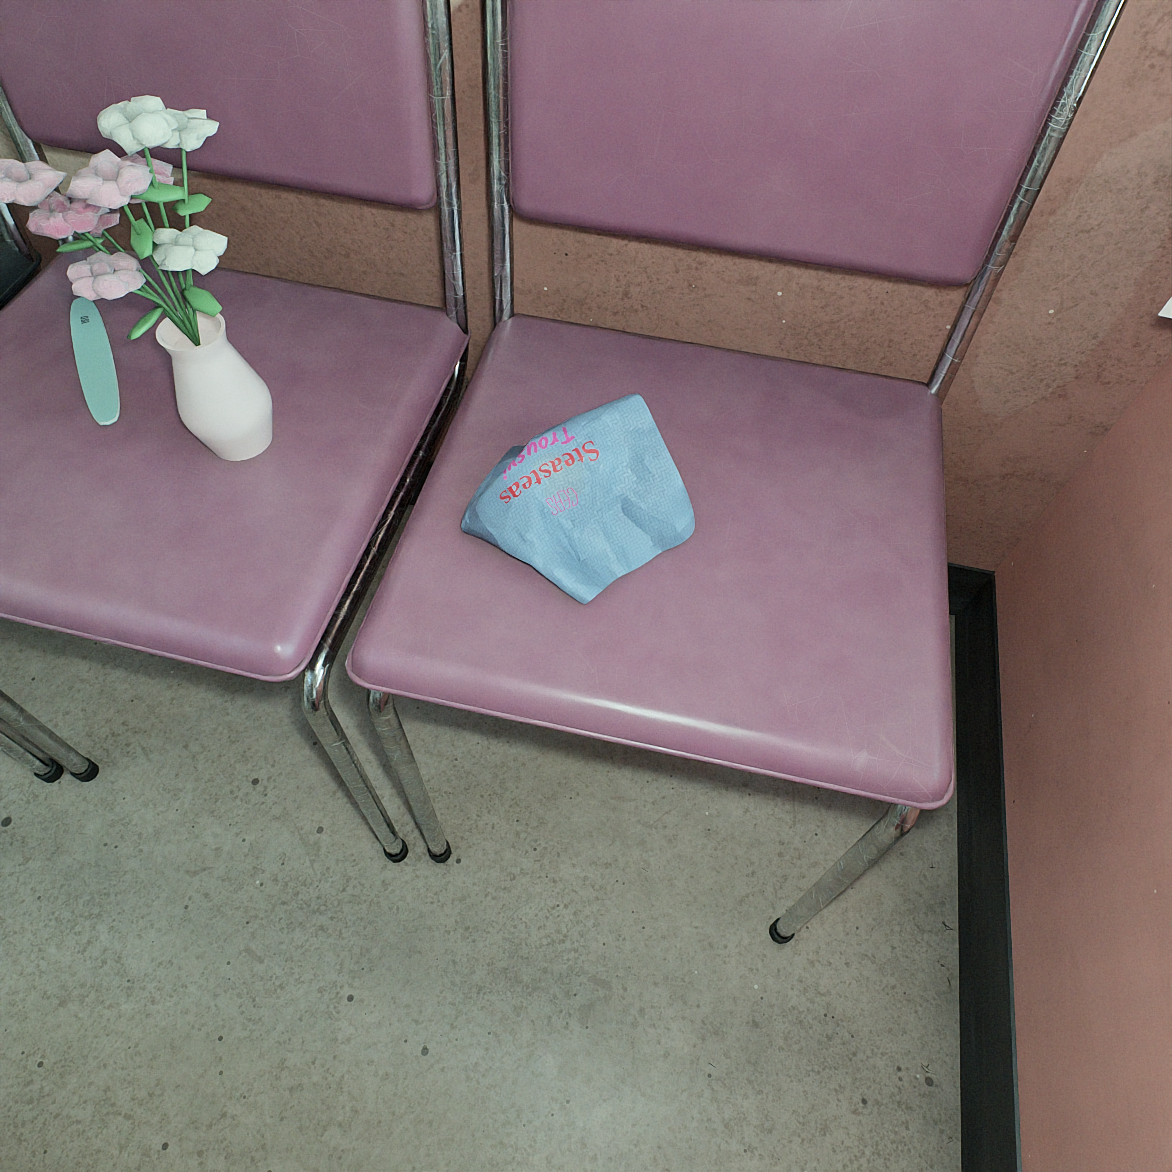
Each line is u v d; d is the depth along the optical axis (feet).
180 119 1.668
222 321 1.910
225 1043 2.816
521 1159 2.662
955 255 2.060
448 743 3.425
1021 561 3.321
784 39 1.803
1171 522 2.346
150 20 2.030
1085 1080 2.204
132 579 1.929
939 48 1.756
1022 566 3.301
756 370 2.412
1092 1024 2.224
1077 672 2.695
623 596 1.947
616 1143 2.693
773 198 2.051
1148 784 2.200
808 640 1.896
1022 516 3.259
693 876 3.160
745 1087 2.788
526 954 2.994
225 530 2.019
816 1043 2.865
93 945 2.971
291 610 1.905
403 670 1.838
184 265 1.593
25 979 2.905
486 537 1.962
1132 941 2.130
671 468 1.952
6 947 2.959
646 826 3.260
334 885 3.106
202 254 1.608
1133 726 2.323
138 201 1.642
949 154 1.899
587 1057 2.823
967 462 3.089
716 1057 2.834
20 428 2.186
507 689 1.817
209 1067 2.776
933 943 3.053
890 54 1.782
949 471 3.148
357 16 1.917
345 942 2.999
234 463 2.142
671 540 2.006
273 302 2.514
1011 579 3.383
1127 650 2.432
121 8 2.025
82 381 2.273
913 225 2.029
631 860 3.187
